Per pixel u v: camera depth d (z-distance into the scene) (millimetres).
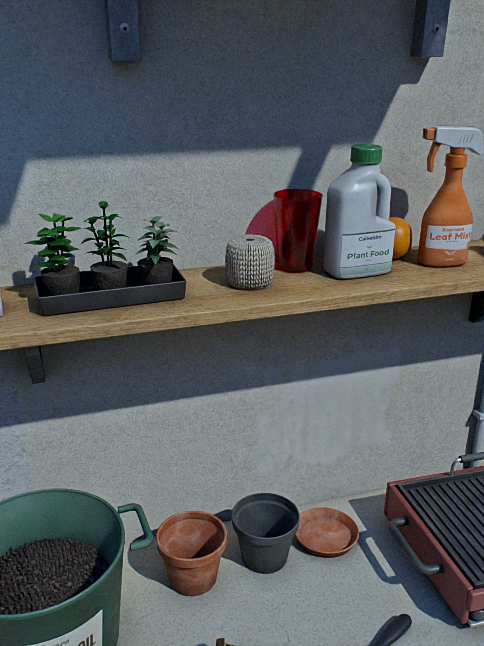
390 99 1094
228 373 1212
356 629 1100
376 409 1354
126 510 1079
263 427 1285
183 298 980
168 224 975
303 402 1290
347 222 1011
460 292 1058
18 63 911
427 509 1239
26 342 873
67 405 1139
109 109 969
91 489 1222
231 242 1001
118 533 1037
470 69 1116
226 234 1101
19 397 1106
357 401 1330
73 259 1041
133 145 999
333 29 1021
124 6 890
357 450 1383
